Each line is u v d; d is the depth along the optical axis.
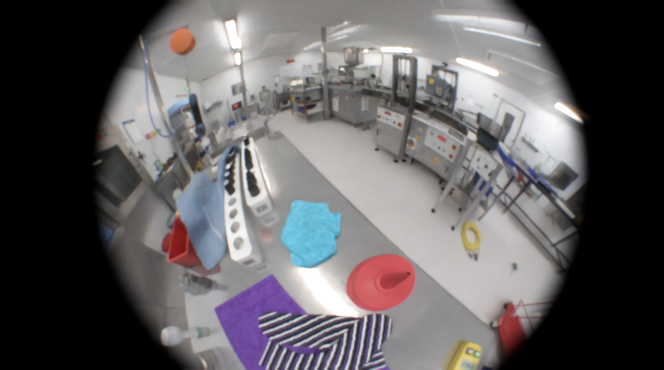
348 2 0.559
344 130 2.562
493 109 1.506
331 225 0.273
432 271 0.720
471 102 2.137
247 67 2.645
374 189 1.449
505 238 0.577
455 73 0.816
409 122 1.450
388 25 1.121
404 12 0.570
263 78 3.382
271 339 0.072
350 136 2.363
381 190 1.436
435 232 0.999
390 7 0.543
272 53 2.636
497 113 1.447
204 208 0.253
